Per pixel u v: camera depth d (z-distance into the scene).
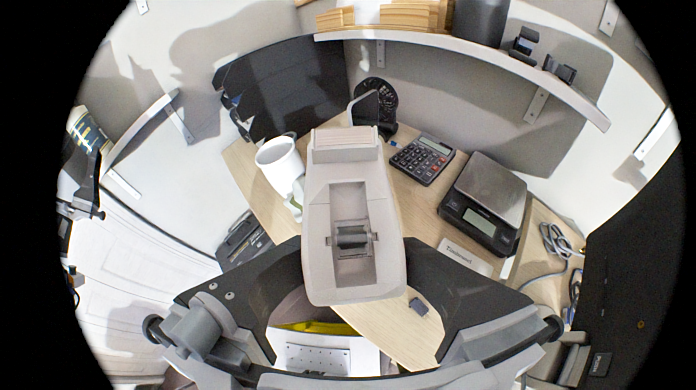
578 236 0.249
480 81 0.261
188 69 0.227
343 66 0.401
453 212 0.280
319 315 0.823
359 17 0.221
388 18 0.172
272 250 0.087
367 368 0.353
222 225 0.612
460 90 0.306
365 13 0.210
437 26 0.182
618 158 0.112
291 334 0.403
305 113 0.414
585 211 0.224
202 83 0.289
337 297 0.094
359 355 0.375
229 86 0.223
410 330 0.207
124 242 0.223
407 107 0.438
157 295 0.380
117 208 0.171
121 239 0.208
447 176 0.354
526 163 0.302
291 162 0.257
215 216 0.564
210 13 0.162
